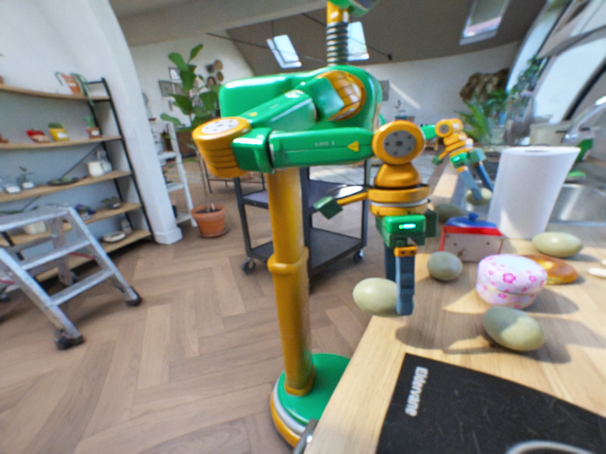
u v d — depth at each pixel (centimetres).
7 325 188.1
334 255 212.4
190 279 227.2
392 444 30.5
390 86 957.6
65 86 234.9
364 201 220.5
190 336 168.9
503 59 819.3
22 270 152.0
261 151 35.4
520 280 46.1
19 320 191.3
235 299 199.9
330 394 111.4
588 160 153.9
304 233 177.3
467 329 46.0
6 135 212.8
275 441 112.1
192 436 115.6
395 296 39.9
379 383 38.0
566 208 117.2
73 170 247.7
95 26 214.0
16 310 201.7
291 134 34.7
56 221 186.5
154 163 264.1
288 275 86.5
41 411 133.2
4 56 213.8
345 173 548.8
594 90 203.2
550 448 31.3
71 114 239.7
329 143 34.0
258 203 193.5
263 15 330.0
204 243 288.5
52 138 231.6
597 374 39.1
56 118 232.1
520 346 39.2
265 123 40.5
